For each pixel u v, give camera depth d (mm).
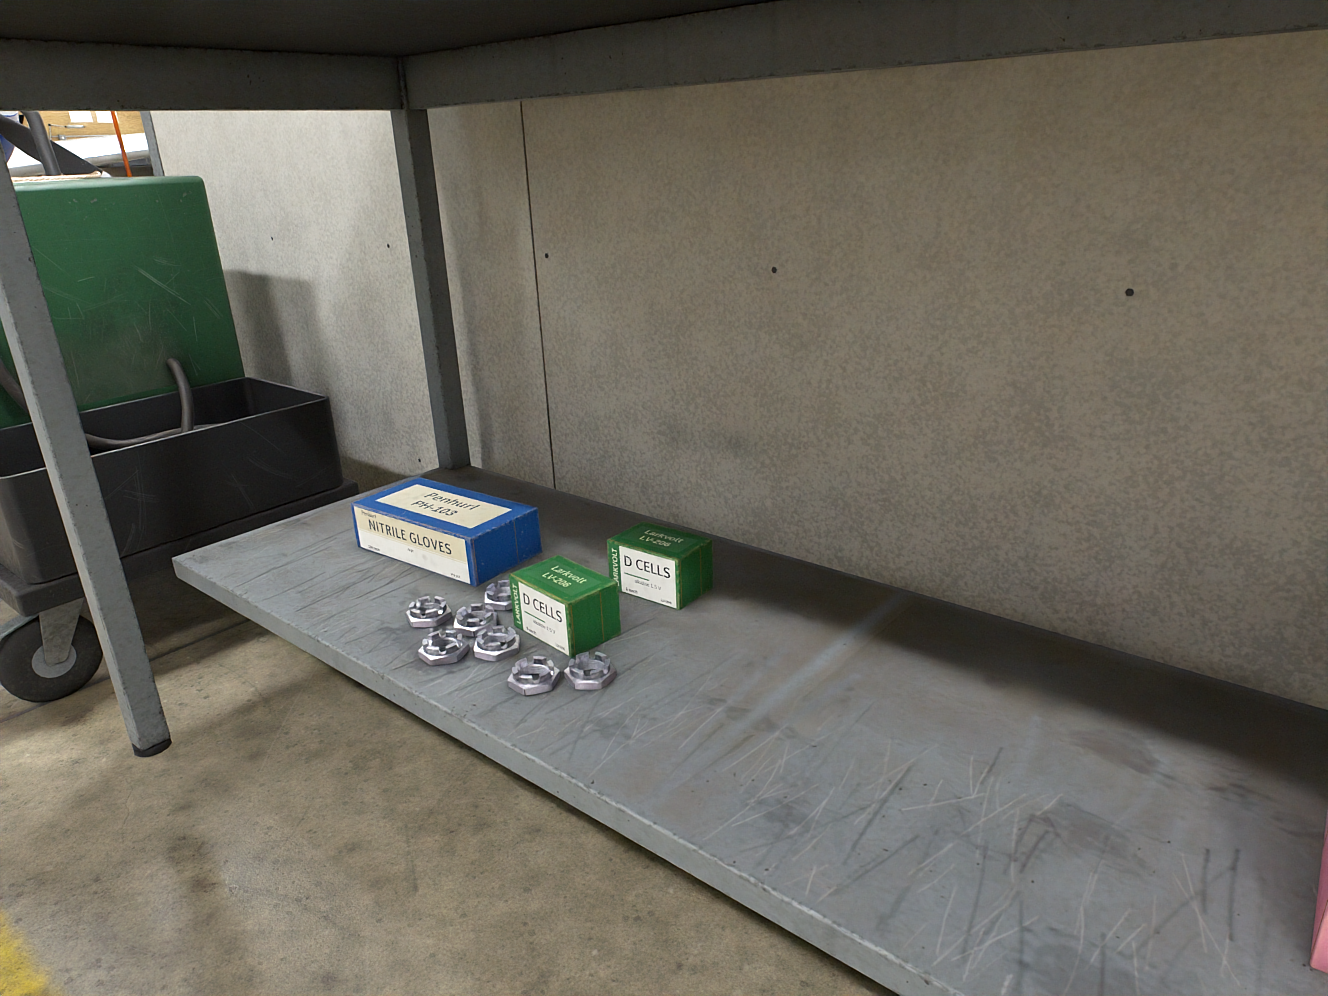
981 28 809
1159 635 958
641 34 1039
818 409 1142
